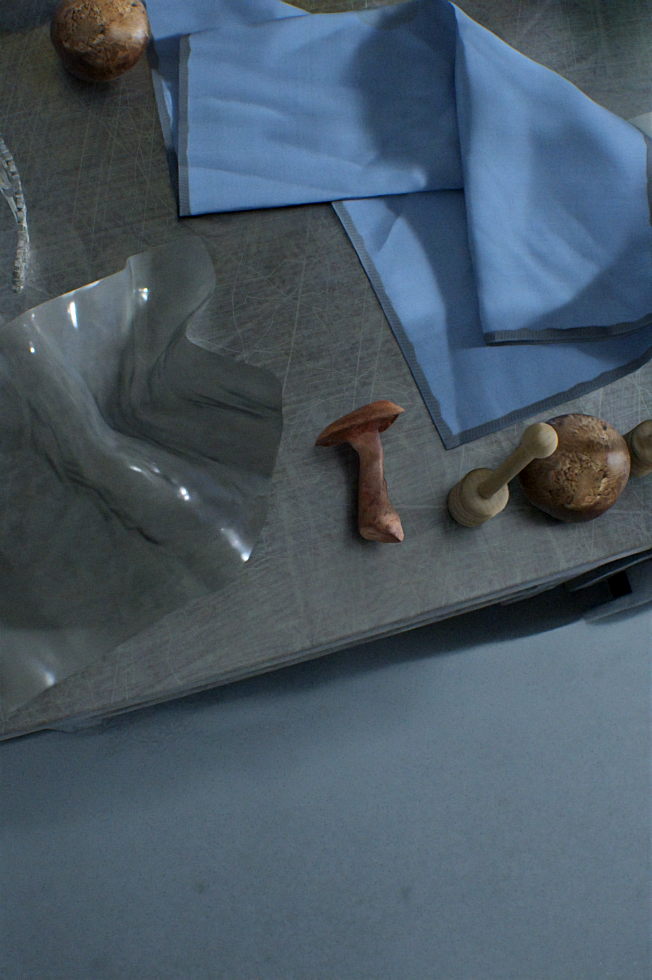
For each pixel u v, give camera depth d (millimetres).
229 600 490
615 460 487
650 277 531
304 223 529
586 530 513
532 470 488
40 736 1334
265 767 1356
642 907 1367
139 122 531
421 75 544
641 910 1366
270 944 1313
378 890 1340
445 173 529
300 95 538
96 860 1311
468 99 528
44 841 1309
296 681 1381
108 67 515
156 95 533
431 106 543
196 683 490
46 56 533
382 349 520
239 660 485
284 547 497
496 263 525
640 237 538
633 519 517
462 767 1381
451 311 526
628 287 534
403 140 537
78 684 475
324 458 507
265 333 516
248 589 492
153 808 1332
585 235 538
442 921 1339
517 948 1341
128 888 1309
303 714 1374
